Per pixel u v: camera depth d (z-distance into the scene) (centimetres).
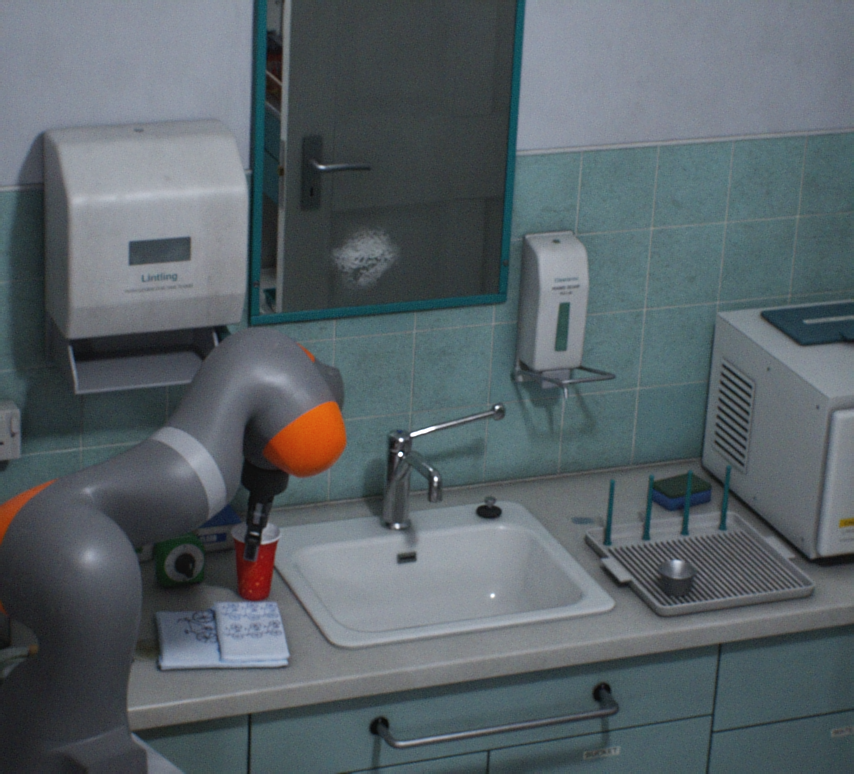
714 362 454.9
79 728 328.5
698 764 421.8
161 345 419.5
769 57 445.0
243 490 436.6
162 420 426.0
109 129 400.0
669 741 417.7
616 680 409.0
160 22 401.4
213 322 405.6
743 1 438.9
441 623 402.8
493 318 442.6
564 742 409.7
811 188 457.0
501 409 432.7
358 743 394.9
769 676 420.5
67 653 322.4
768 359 436.1
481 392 447.1
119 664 327.2
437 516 439.1
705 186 448.7
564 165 436.6
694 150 445.1
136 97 404.5
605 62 433.3
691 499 449.6
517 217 436.9
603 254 446.0
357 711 392.6
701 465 467.2
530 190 436.0
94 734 330.1
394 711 395.2
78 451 422.3
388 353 437.3
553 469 458.6
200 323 404.8
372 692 389.7
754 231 455.9
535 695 404.2
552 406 453.6
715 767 423.4
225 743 385.8
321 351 432.3
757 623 412.6
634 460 464.5
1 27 392.2
